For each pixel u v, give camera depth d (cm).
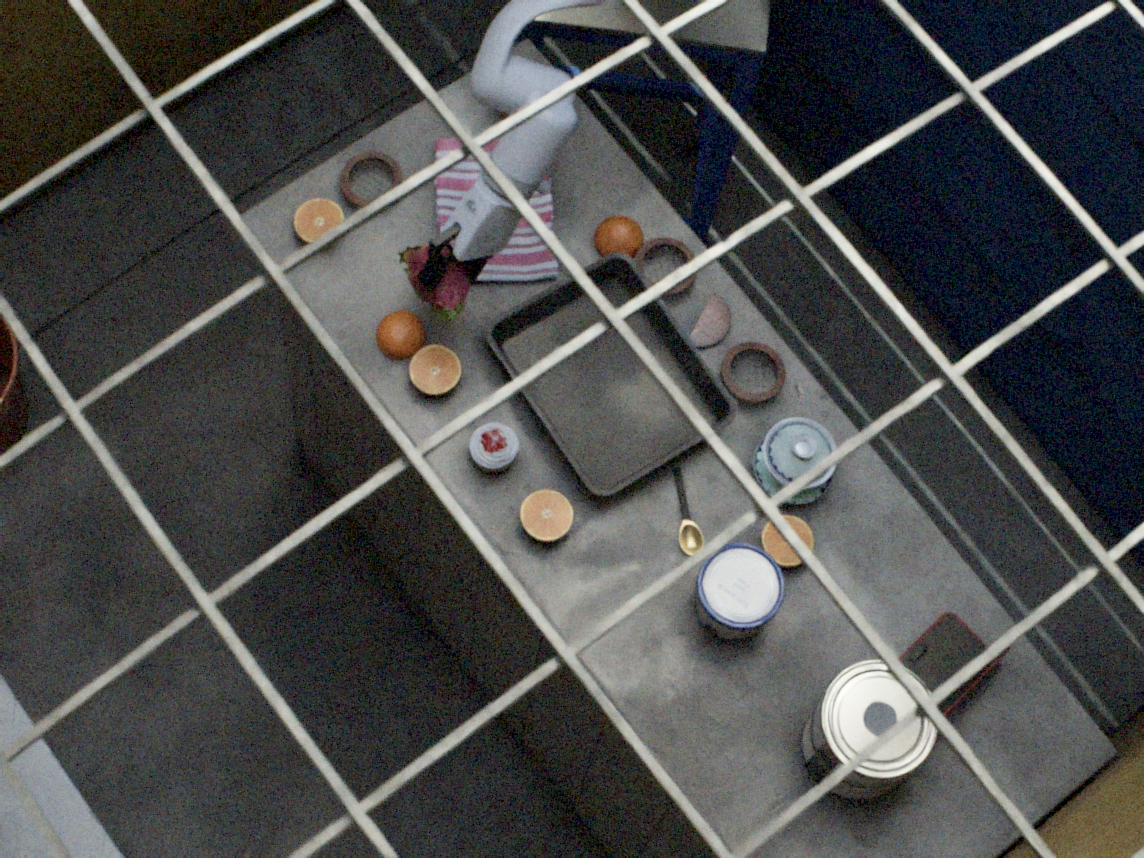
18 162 331.0
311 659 337.3
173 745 328.6
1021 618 365.6
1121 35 272.5
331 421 309.7
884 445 368.7
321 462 337.1
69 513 334.5
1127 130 287.8
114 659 330.0
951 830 262.4
